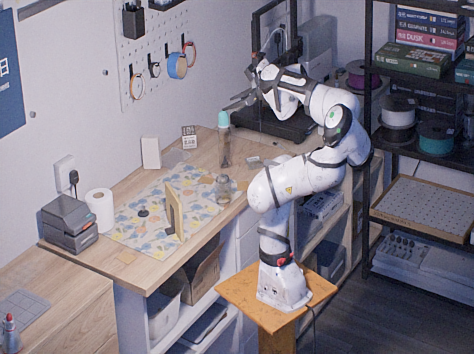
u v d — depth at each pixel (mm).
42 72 3075
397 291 4314
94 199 3162
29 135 3068
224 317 3442
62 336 2752
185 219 3229
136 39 3354
